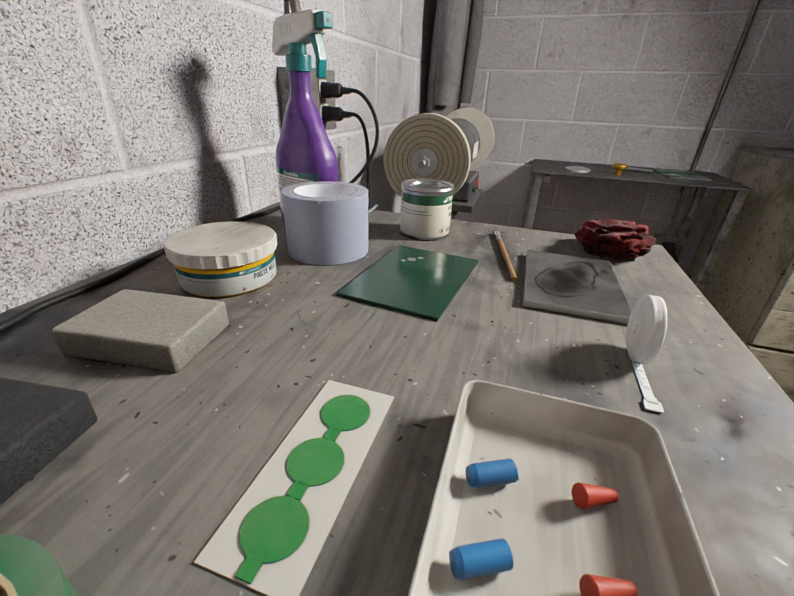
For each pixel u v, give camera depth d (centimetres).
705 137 164.5
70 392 22.6
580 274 44.1
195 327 29.4
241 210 64.5
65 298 36.8
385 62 111.5
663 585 16.5
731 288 150.7
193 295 38.7
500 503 19.7
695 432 24.6
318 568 17.0
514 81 179.3
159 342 27.3
